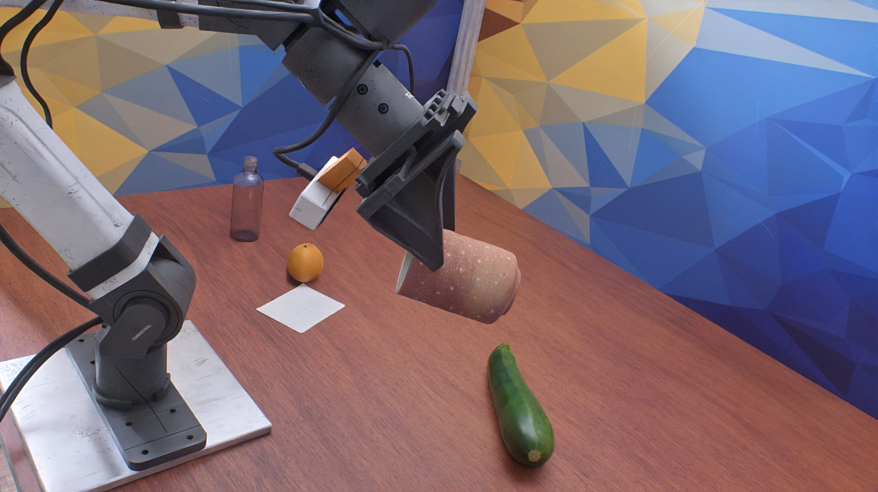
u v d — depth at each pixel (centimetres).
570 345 92.7
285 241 103.0
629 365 91.1
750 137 97.6
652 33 106.3
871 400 91.0
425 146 56.1
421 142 56.2
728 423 83.8
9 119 51.7
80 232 56.2
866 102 85.9
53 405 63.8
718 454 78.1
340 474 64.7
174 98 104.1
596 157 117.8
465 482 66.9
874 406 90.8
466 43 132.6
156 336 59.8
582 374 87.1
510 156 132.6
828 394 94.2
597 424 78.8
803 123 91.9
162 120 104.5
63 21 89.8
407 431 71.7
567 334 95.0
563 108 121.3
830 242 91.8
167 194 109.2
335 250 103.5
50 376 67.1
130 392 63.4
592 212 120.2
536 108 125.9
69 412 63.5
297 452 66.1
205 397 68.8
